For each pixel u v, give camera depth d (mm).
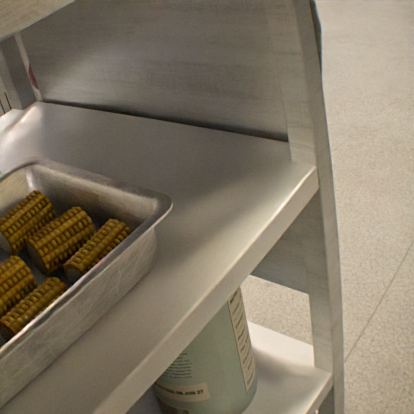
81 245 643
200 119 836
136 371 496
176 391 796
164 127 861
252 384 842
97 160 837
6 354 457
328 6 2771
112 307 572
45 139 951
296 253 833
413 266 1218
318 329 810
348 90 1991
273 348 922
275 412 815
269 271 899
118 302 576
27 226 681
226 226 625
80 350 534
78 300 524
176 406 819
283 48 614
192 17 745
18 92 1080
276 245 857
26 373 499
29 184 742
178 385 786
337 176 1598
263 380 874
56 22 956
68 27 941
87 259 572
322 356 835
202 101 814
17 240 676
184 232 639
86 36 920
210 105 807
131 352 514
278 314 1250
